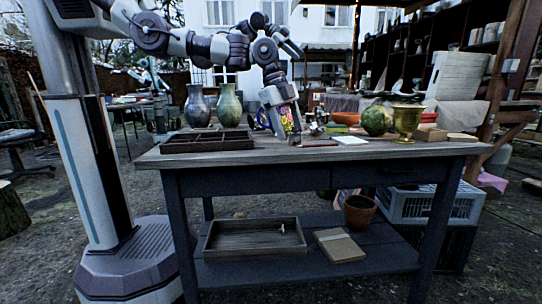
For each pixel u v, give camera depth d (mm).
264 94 596
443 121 1524
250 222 1073
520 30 1406
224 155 588
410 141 677
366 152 610
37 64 4214
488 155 1764
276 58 591
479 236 1450
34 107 3893
